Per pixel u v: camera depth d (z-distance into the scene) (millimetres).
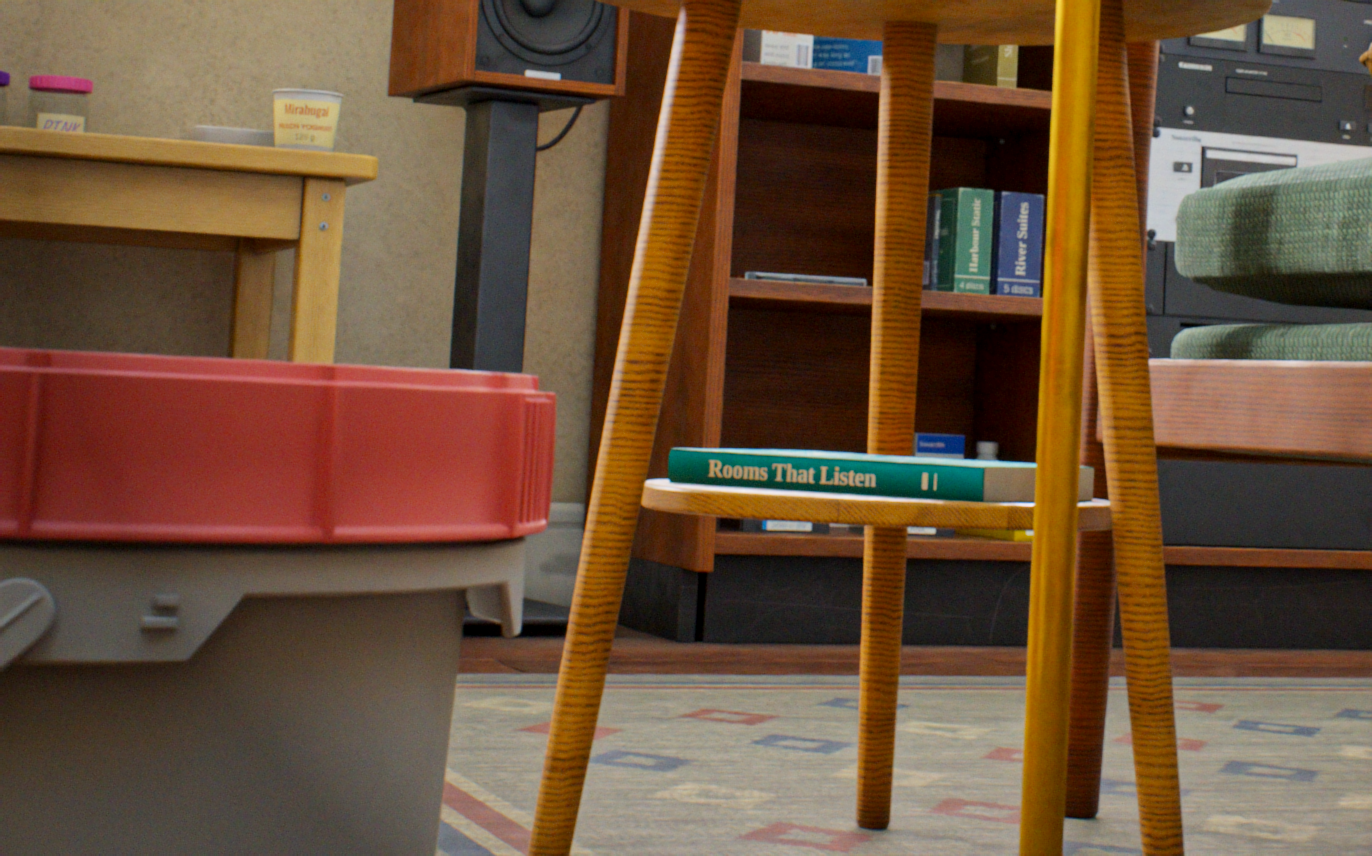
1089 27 1215
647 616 3193
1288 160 3402
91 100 3290
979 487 1492
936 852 1675
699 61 1540
